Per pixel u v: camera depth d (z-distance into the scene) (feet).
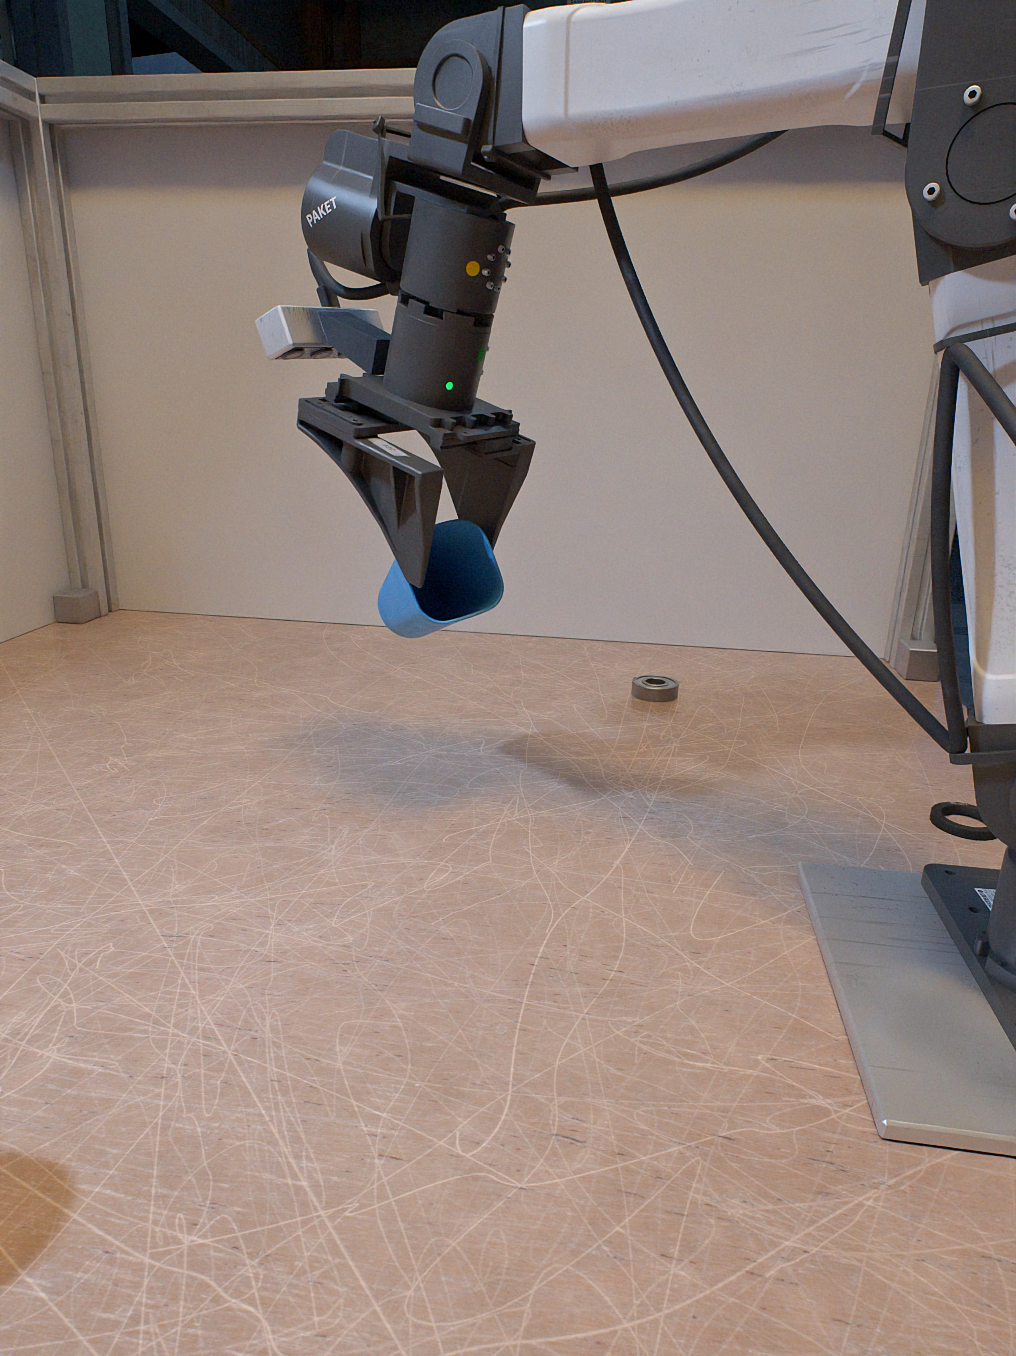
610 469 3.292
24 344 3.274
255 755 2.334
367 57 12.051
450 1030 1.351
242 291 3.294
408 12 11.816
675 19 1.265
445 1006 1.403
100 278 3.359
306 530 3.547
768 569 3.318
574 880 1.775
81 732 2.455
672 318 3.099
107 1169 1.097
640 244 3.042
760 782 2.251
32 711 2.601
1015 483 1.210
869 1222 1.053
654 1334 0.921
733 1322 0.935
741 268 3.018
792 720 2.690
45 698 2.709
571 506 3.357
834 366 3.068
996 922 1.414
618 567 3.402
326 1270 0.979
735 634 3.414
